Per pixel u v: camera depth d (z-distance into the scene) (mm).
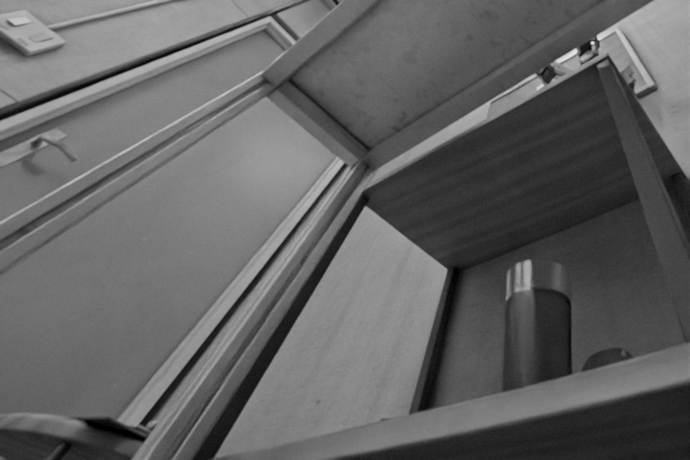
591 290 620
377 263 1111
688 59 1041
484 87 579
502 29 572
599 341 539
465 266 843
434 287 864
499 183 709
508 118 634
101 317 881
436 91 628
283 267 451
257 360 442
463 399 583
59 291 844
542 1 550
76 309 852
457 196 729
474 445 229
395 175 705
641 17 1501
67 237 902
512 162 682
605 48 1428
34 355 765
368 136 679
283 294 433
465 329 704
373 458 250
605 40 1494
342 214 565
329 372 821
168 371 897
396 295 922
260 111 1581
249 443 772
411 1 553
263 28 1809
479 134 652
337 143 641
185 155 1240
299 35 1929
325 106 649
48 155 948
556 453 234
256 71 1667
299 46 550
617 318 553
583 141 655
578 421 205
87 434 491
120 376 855
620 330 535
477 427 219
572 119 632
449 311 755
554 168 687
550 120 634
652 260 601
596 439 219
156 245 1048
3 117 207
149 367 905
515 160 679
